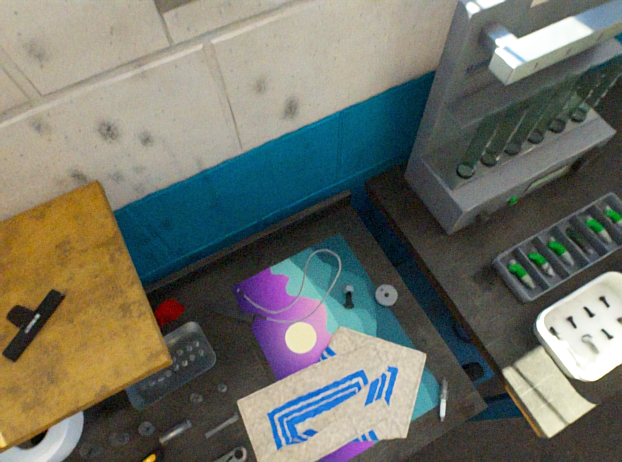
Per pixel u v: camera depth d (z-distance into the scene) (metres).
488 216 0.836
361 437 0.763
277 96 0.626
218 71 0.540
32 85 0.435
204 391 0.815
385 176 0.949
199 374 0.800
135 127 0.544
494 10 0.547
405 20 0.624
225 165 0.702
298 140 0.745
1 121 0.451
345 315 0.871
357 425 0.772
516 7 0.564
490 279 0.845
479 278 0.846
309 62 0.600
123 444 0.775
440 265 0.859
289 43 0.554
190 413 0.799
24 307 0.502
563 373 0.768
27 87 0.435
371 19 0.589
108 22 0.419
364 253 0.928
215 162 0.684
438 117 0.716
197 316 0.876
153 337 0.490
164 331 0.865
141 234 0.745
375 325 0.861
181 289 0.901
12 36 0.385
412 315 0.869
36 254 0.537
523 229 0.889
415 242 0.881
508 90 0.710
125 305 0.506
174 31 0.462
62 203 0.567
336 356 0.822
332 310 0.875
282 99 0.637
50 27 0.395
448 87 0.652
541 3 0.584
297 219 0.908
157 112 0.542
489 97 0.704
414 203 0.919
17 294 0.515
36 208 0.565
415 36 0.664
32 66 0.417
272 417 0.787
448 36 0.595
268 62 0.564
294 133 0.725
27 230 0.551
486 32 0.563
